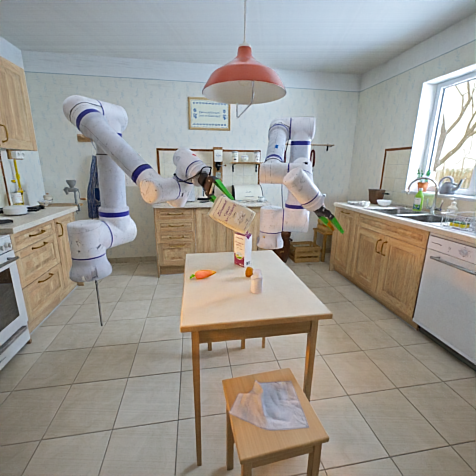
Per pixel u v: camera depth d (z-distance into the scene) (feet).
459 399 4.869
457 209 7.082
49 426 4.300
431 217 7.663
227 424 3.487
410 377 5.374
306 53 9.244
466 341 5.445
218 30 7.741
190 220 9.760
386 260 7.643
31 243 6.445
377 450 3.976
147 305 8.075
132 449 3.960
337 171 12.216
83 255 4.086
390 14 6.865
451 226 5.952
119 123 4.255
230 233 10.141
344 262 9.817
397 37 8.064
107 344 6.291
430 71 8.075
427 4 6.435
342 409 4.647
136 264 11.449
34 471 3.665
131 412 4.556
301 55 9.412
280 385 3.368
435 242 6.066
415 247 6.625
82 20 7.271
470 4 6.421
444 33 7.597
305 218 5.617
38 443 4.036
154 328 6.929
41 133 9.893
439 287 6.013
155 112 10.356
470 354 5.373
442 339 5.973
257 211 10.104
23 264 6.151
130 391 4.982
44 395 4.879
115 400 4.788
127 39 8.336
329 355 5.984
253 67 3.195
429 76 8.113
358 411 4.612
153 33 7.947
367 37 8.079
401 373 5.477
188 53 9.326
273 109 11.066
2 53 8.272
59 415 4.490
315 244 12.209
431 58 8.028
